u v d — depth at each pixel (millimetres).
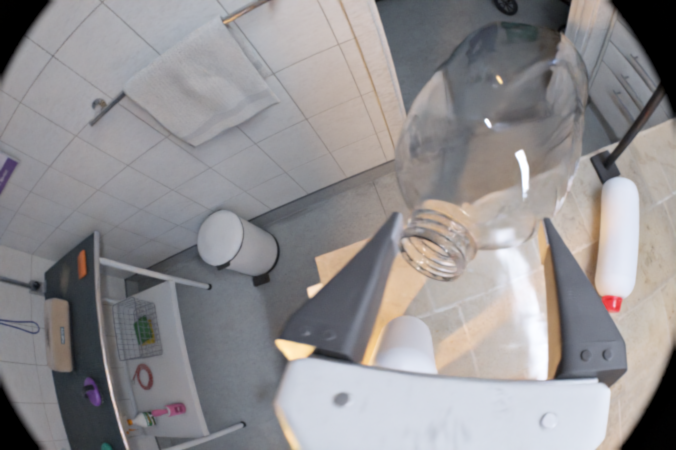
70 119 677
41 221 1004
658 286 368
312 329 125
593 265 442
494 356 469
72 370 915
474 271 520
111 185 1023
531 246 495
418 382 93
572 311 96
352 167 1451
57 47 458
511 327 473
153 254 1667
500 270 505
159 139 922
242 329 1623
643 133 440
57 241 1187
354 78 943
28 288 1097
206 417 1550
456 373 483
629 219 363
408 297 546
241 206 1491
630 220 362
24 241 1058
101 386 836
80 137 756
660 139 417
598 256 416
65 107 630
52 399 967
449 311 517
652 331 352
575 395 69
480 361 475
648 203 413
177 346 1364
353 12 688
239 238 1337
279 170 1313
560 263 115
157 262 1781
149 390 1357
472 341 490
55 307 900
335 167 1413
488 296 501
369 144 1315
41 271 1221
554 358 92
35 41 399
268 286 1640
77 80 580
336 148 1281
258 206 1539
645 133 437
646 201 416
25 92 500
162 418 1291
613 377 74
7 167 651
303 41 760
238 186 1330
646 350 348
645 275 388
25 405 785
